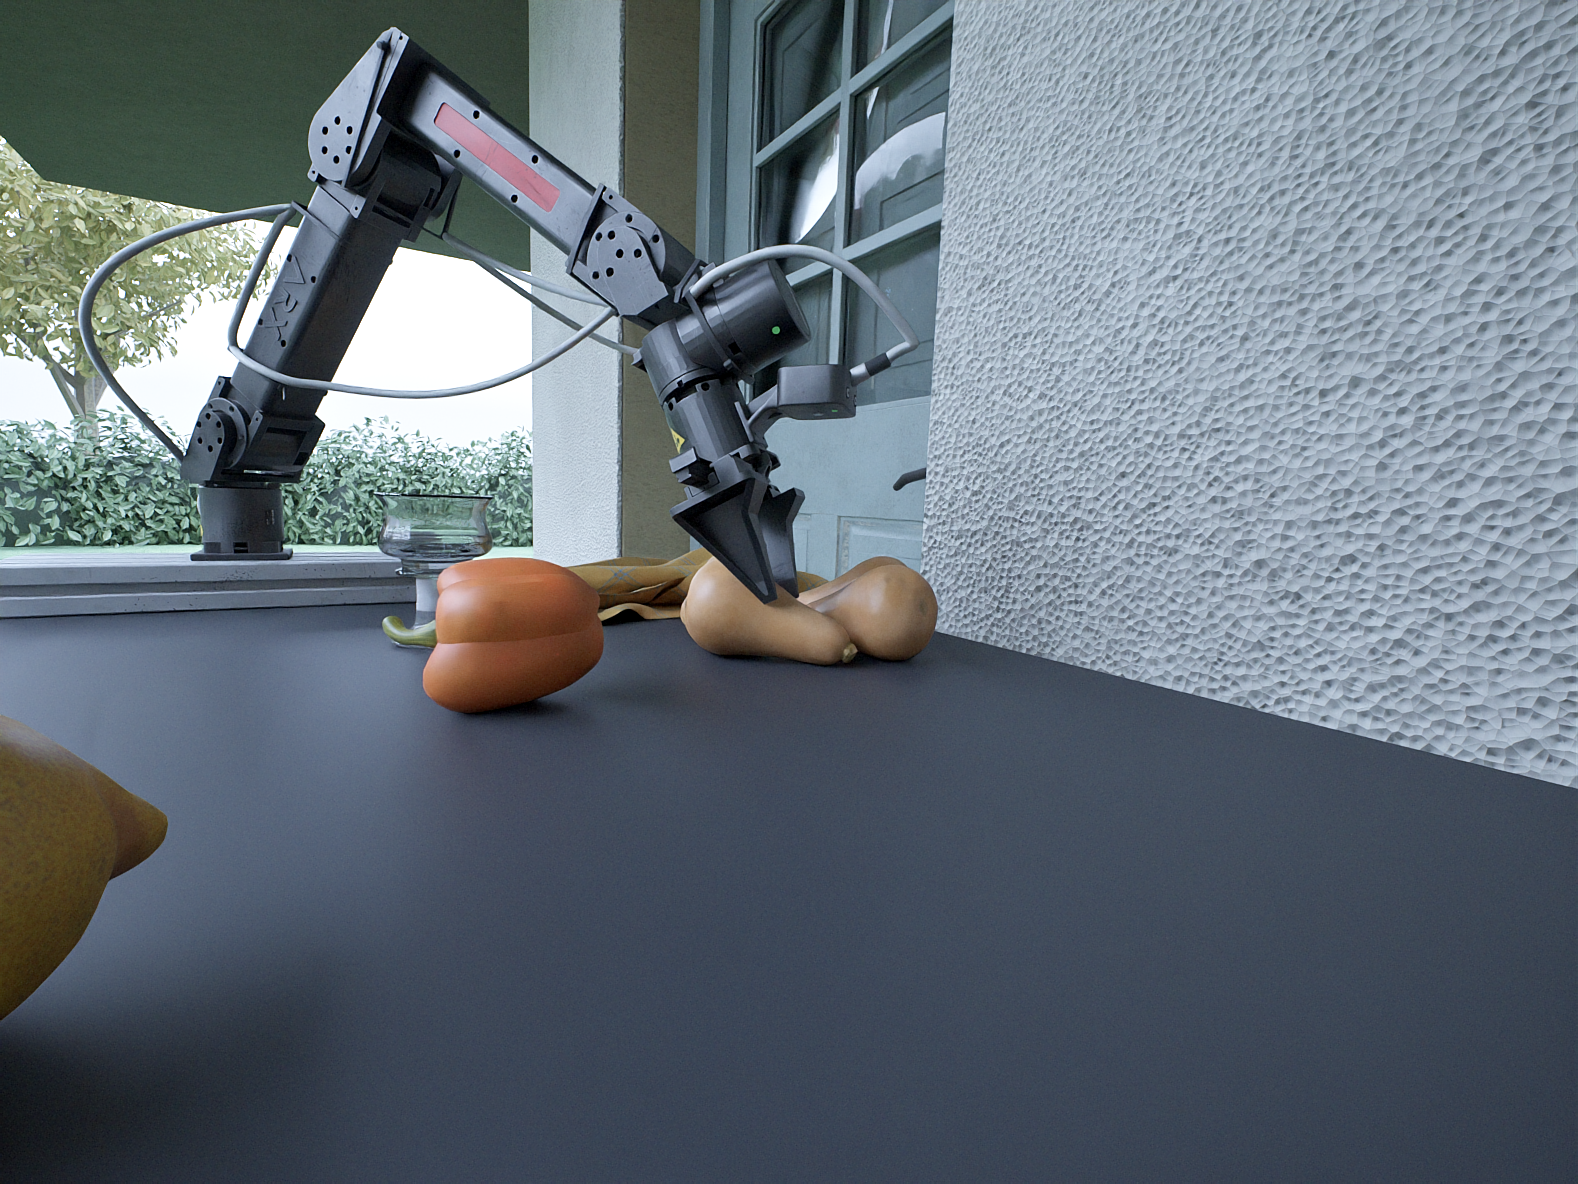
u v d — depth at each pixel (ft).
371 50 1.659
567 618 1.149
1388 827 0.840
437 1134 0.395
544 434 6.864
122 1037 0.455
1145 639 1.761
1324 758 1.078
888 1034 0.483
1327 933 0.619
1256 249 1.514
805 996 0.518
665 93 4.934
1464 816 0.880
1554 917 0.657
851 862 0.714
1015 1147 0.400
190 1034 0.460
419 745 0.995
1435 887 0.704
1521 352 1.179
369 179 1.748
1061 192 1.913
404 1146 0.387
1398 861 0.756
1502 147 1.187
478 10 9.721
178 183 15.725
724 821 0.795
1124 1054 0.473
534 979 0.525
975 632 2.239
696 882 0.667
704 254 5.064
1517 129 1.171
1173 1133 0.413
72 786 0.450
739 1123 0.410
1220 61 1.559
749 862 0.707
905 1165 0.387
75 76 11.626
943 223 2.287
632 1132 0.401
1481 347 1.220
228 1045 0.452
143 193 16.337
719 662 1.570
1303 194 1.436
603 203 1.601
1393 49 1.304
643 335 5.076
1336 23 1.377
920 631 1.573
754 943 0.578
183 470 2.009
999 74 2.073
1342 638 1.410
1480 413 1.225
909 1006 0.511
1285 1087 0.449
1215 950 0.590
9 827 0.399
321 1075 0.432
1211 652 1.627
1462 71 1.226
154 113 12.737
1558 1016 0.523
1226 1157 0.398
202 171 15.075
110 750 0.934
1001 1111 0.424
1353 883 0.707
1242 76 1.523
